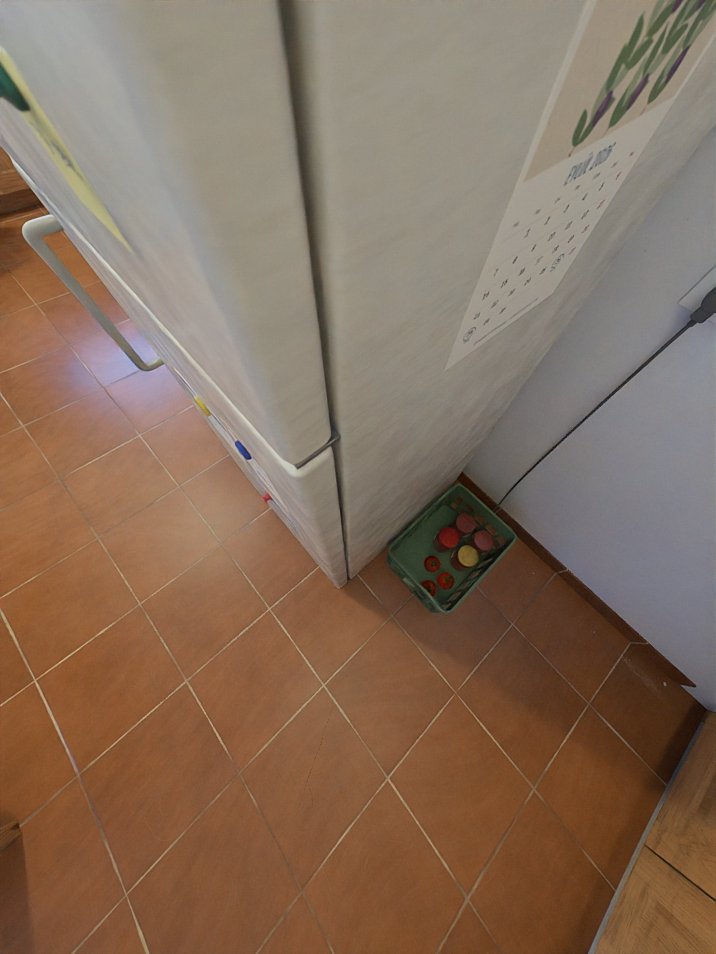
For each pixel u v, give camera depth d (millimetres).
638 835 1121
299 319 181
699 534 864
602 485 985
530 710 1226
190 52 95
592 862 1089
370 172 152
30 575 1316
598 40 195
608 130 266
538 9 158
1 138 385
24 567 1326
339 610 1318
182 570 1347
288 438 262
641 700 1263
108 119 117
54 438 1544
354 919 1012
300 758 1136
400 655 1269
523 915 1037
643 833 1123
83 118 136
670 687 1286
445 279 252
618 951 916
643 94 266
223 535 1410
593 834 1113
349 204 155
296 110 134
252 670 1225
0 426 1552
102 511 1424
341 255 172
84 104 126
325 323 216
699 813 1000
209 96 102
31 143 261
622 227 464
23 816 1064
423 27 129
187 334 269
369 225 171
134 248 216
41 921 992
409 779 1131
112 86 100
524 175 231
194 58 96
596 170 297
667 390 719
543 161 235
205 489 1486
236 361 195
